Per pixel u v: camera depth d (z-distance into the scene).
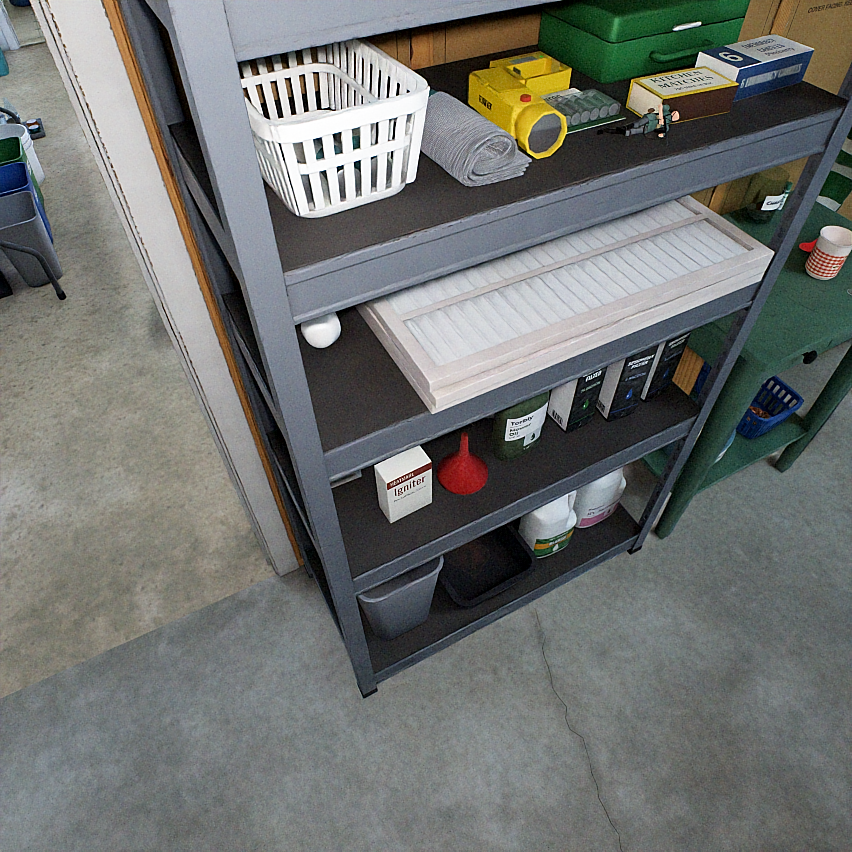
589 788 1.382
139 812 1.360
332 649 1.598
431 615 1.550
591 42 0.847
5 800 1.374
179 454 2.018
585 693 1.517
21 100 3.914
